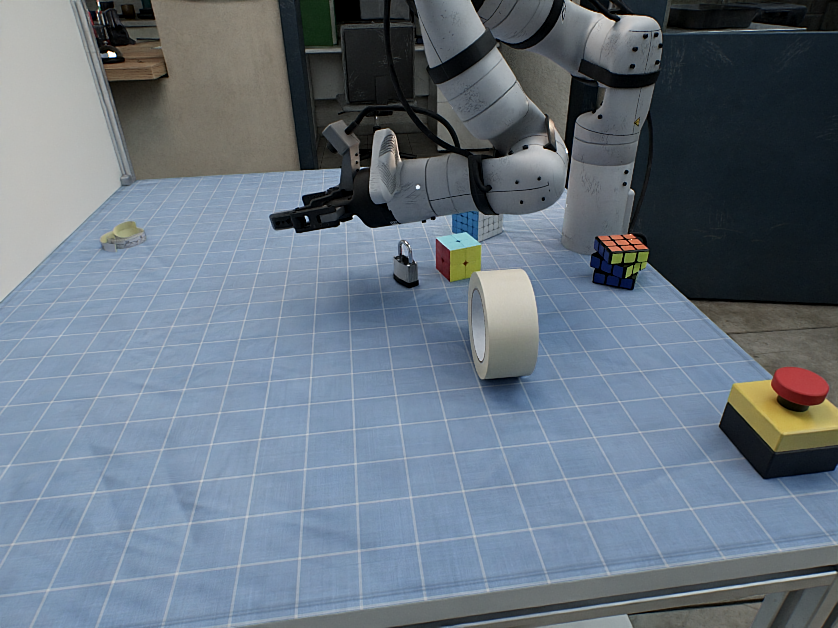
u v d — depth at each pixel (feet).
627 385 1.958
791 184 6.324
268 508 1.532
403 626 1.432
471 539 1.435
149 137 6.305
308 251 2.977
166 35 5.808
